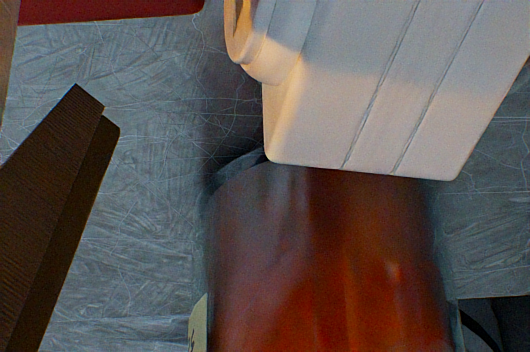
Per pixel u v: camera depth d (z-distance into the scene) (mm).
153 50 292
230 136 324
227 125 319
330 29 183
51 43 289
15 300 51
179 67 298
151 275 388
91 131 68
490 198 354
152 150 328
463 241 375
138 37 288
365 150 210
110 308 407
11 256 53
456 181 346
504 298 653
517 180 346
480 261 387
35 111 312
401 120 203
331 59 189
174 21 283
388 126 204
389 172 217
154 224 361
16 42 288
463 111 201
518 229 370
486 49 188
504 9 180
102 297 400
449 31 184
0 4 145
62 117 67
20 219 56
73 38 288
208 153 330
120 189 344
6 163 59
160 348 555
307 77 192
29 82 301
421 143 209
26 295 52
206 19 283
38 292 54
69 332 543
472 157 336
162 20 283
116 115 314
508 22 182
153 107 312
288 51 191
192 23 284
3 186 57
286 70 197
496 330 630
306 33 187
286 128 204
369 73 192
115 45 290
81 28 285
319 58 188
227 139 325
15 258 53
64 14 261
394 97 198
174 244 372
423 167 215
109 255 376
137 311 409
